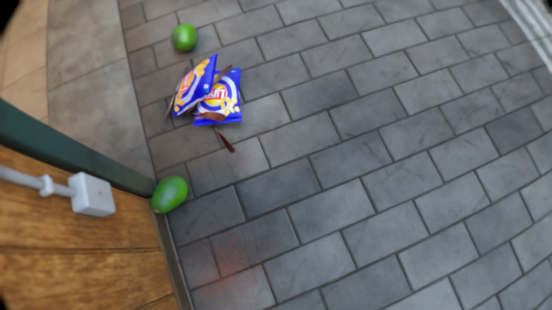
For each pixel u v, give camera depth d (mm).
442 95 731
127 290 394
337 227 636
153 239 555
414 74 748
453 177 669
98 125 709
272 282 603
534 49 784
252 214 644
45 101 733
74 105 727
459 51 772
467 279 601
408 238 628
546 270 598
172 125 714
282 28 798
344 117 712
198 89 617
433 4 827
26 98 738
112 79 748
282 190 659
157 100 732
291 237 630
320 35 784
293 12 806
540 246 615
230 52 768
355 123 707
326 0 820
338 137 701
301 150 688
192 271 610
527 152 692
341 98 727
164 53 770
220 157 683
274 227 636
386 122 708
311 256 618
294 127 705
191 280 605
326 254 619
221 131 702
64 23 815
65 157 356
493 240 624
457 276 603
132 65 761
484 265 608
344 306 590
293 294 596
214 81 679
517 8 840
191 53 769
